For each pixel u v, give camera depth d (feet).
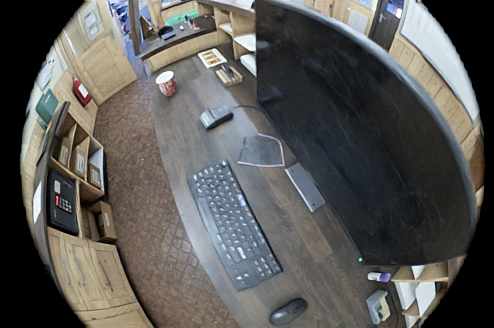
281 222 1.526
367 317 0.951
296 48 0.759
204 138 1.934
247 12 1.488
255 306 1.176
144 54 2.289
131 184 4.332
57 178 1.865
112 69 5.322
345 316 1.026
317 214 1.544
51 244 0.896
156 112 2.166
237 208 1.529
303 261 1.357
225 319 2.818
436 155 0.316
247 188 1.675
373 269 1.232
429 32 0.978
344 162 0.869
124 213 3.938
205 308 2.943
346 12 6.717
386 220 0.670
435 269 0.543
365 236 0.891
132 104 5.877
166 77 2.212
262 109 1.618
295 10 0.577
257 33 0.979
